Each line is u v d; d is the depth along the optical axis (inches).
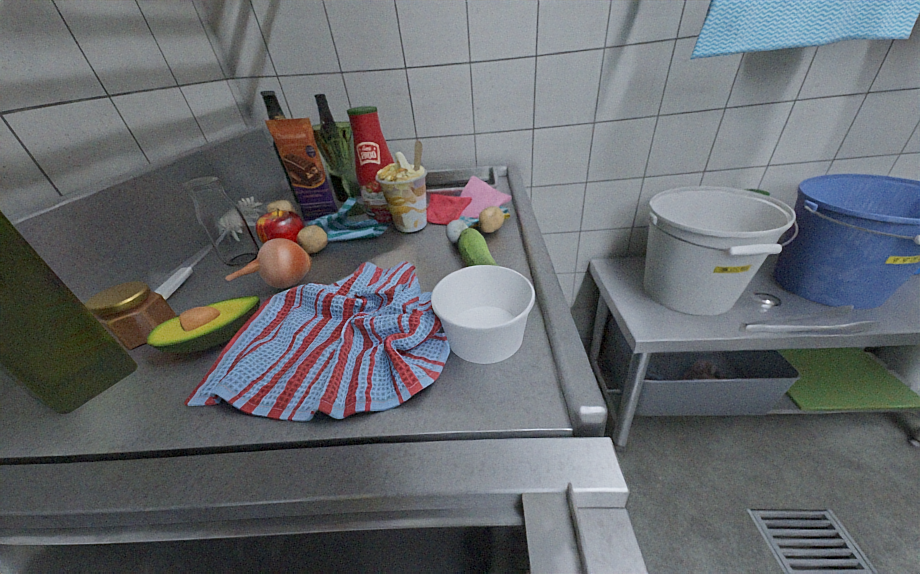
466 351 14.63
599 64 31.87
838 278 31.56
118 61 22.89
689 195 35.61
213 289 21.60
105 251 20.11
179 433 13.44
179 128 26.78
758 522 36.45
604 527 10.58
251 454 12.46
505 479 11.01
